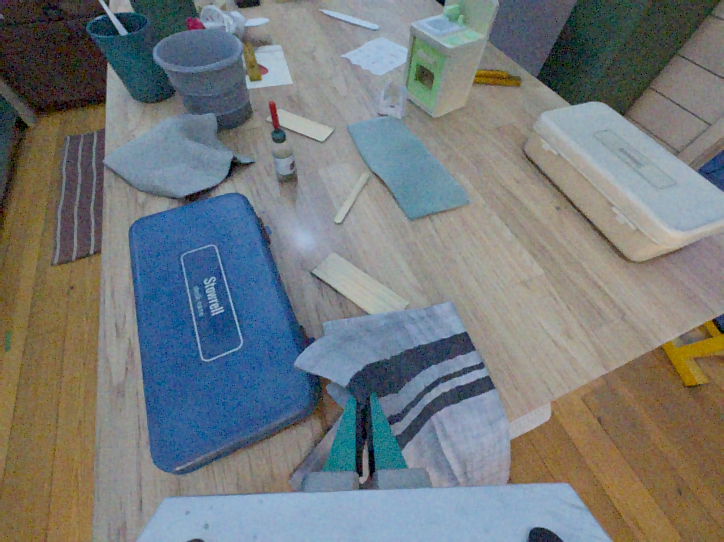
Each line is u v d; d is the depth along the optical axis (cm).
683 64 130.4
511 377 25.8
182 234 25.8
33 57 159.2
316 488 7.8
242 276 23.8
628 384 112.1
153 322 21.6
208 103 37.9
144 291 22.8
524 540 5.3
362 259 31.5
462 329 26.7
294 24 59.9
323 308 28.5
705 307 30.1
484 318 28.6
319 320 27.8
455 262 31.8
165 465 17.3
